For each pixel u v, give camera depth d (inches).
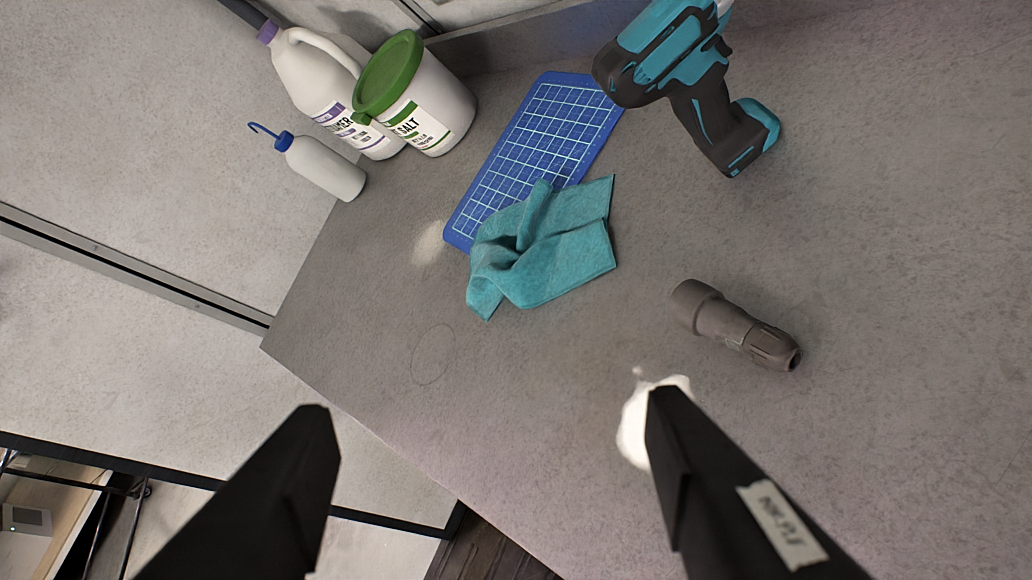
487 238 32.96
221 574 2.63
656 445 3.69
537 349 27.28
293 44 40.32
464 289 32.87
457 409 29.15
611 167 29.13
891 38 22.01
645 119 28.97
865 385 17.74
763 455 18.82
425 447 29.53
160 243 48.30
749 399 19.86
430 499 69.45
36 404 44.94
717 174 24.68
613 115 30.49
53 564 136.18
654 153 27.59
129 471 49.58
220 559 2.70
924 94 20.29
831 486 17.23
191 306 50.35
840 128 21.84
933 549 15.15
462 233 35.09
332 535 87.92
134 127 45.97
